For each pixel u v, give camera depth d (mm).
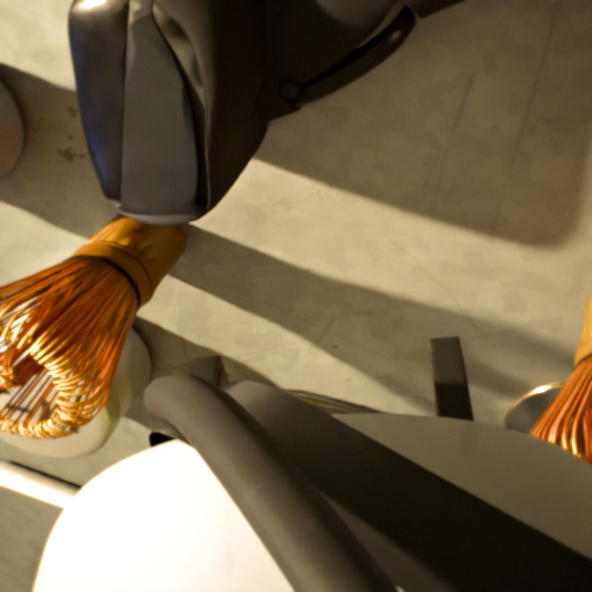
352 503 100
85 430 375
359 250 345
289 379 392
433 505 97
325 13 249
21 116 347
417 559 92
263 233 352
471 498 97
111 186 272
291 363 386
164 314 389
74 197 366
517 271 332
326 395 391
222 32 241
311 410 115
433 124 308
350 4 246
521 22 280
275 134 326
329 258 351
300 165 331
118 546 107
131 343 390
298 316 371
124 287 320
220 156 263
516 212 319
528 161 307
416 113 308
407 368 371
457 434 113
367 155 322
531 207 316
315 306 366
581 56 281
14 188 372
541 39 282
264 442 97
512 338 350
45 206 373
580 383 273
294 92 267
